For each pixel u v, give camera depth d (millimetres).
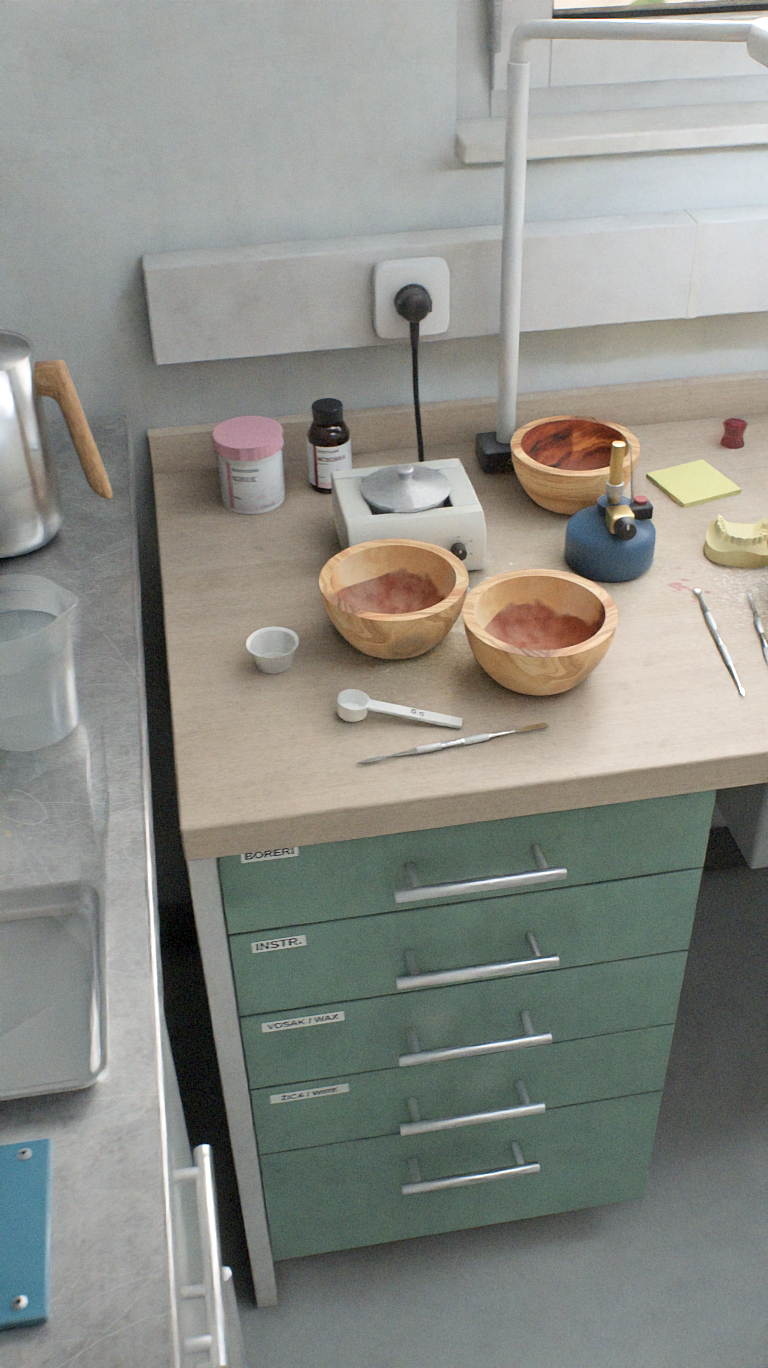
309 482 1552
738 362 1636
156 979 881
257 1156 1454
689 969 2024
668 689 1236
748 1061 1890
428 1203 1545
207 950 1227
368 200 1443
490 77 1444
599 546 1353
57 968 888
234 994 1271
